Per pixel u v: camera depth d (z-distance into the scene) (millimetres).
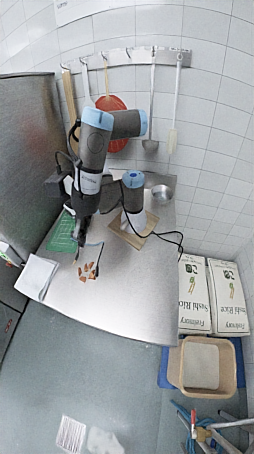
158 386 700
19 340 807
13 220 399
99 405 621
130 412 601
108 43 369
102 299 405
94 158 221
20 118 348
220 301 759
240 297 751
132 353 845
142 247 532
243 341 713
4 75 235
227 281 824
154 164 697
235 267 924
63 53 394
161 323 359
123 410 609
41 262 473
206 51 324
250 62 287
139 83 461
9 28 279
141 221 545
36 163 476
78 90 506
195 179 693
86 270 462
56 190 250
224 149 546
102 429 528
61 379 696
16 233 417
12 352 735
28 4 231
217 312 734
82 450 432
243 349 689
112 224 600
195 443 446
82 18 303
